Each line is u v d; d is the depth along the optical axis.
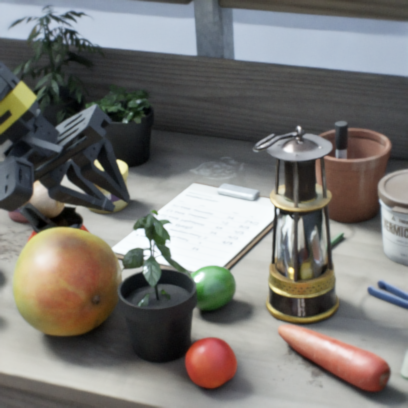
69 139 1.292
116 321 1.439
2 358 1.382
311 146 1.345
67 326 1.361
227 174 1.793
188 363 1.297
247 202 1.689
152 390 1.310
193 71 1.882
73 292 1.347
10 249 1.615
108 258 1.388
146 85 1.928
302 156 1.331
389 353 1.348
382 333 1.385
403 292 1.444
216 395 1.295
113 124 1.790
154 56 1.899
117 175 1.359
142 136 1.814
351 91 1.787
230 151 1.867
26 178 1.259
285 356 1.354
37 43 1.831
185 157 1.856
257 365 1.341
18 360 1.377
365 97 1.782
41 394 1.379
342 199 1.612
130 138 1.805
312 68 1.807
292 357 1.352
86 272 1.356
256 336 1.394
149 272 1.300
